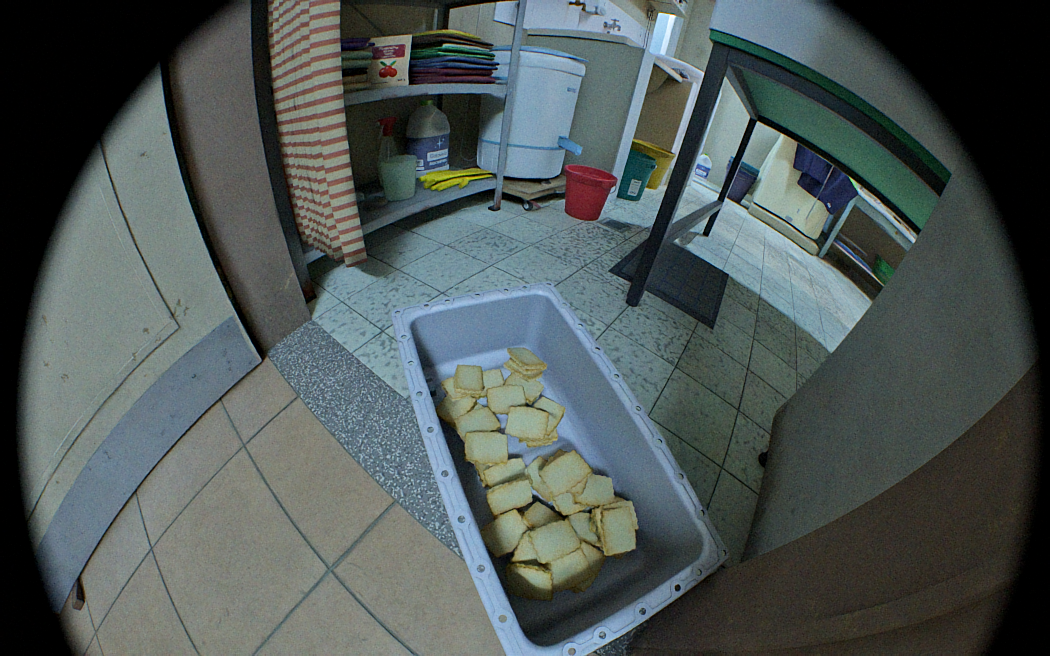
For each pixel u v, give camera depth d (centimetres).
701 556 36.7
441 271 87.3
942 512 8.8
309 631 36.1
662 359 78.3
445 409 57.0
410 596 42.7
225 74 17.1
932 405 16.6
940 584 6.4
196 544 37.5
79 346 17.5
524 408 55.6
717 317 95.5
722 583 32.9
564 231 112.6
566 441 59.6
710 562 35.9
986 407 8.9
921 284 20.8
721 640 23.9
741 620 24.6
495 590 31.7
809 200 176.6
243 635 32.3
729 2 19.3
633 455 48.8
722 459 63.8
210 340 45.4
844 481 28.2
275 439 52.4
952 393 13.8
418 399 42.6
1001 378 7.3
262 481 47.4
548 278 91.1
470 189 98.6
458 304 54.1
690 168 54.4
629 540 46.1
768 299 115.2
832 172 144.3
